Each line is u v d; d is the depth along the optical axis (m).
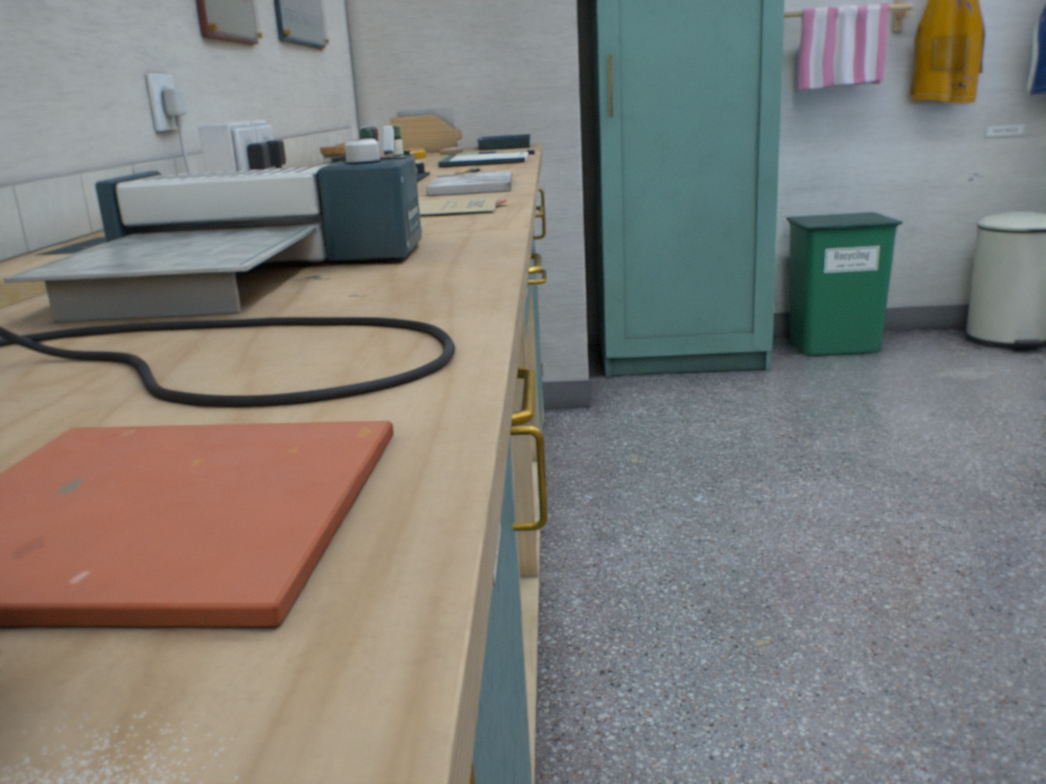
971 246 3.674
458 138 2.528
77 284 0.649
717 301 3.287
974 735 1.466
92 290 0.650
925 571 1.955
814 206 3.647
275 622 0.251
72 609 0.256
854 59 3.373
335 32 2.570
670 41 3.011
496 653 0.739
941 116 3.518
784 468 2.515
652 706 1.580
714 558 2.060
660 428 2.864
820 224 3.350
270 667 0.235
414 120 2.467
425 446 0.379
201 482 0.336
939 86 3.406
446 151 2.382
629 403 3.109
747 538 2.142
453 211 1.131
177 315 0.654
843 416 2.873
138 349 0.567
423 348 0.530
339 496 0.317
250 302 0.686
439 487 0.338
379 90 2.786
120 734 0.213
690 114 3.083
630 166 3.146
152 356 0.548
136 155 1.307
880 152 3.570
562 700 1.609
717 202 3.174
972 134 3.535
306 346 0.550
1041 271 3.350
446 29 2.722
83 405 0.462
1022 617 1.771
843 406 2.960
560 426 2.933
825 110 3.527
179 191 0.800
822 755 1.442
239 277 0.793
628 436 2.814
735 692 1.603
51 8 1.099
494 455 0.366
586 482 2.501
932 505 2.250
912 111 3.516
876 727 1.497
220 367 0.516
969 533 2.104
